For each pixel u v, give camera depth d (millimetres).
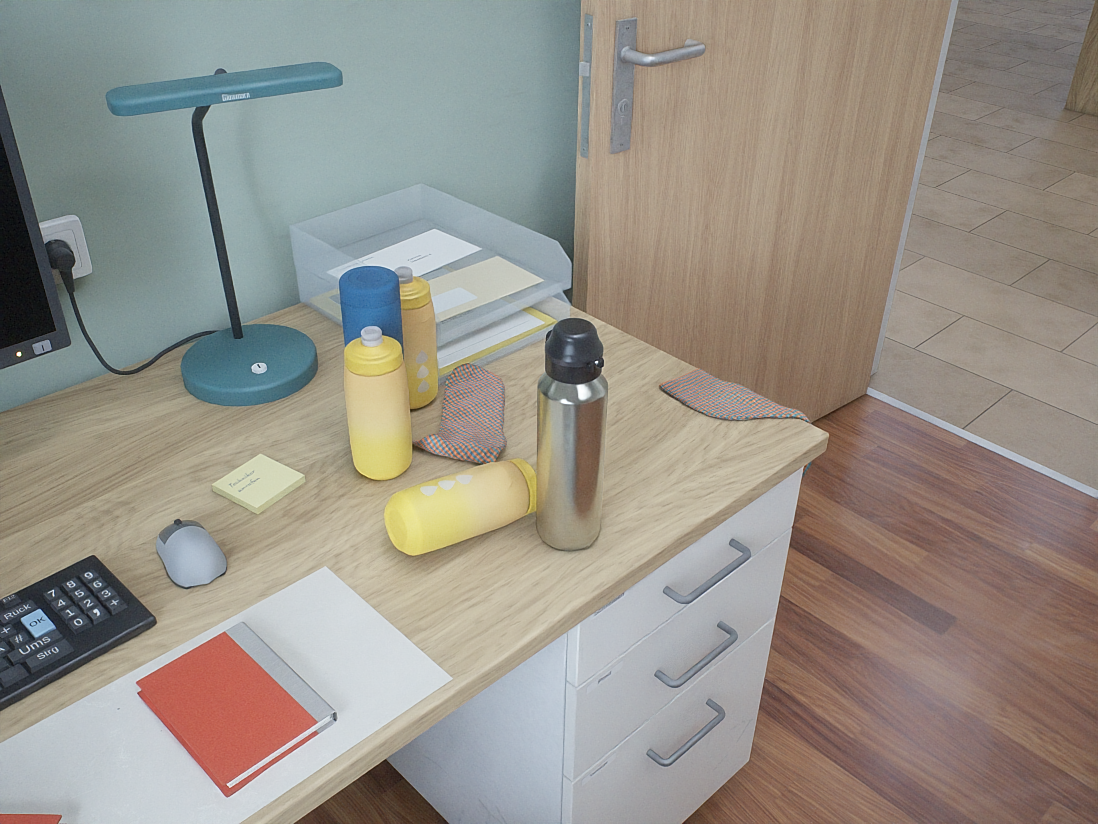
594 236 1859
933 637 2063
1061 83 5306
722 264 2137
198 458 1282
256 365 1404
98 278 1413
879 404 2768
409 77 1635
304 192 1587
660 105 1819
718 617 1396
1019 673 1987
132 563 1122
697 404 1391
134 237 1425
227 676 970
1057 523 2364
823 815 1722
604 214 1850
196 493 1225
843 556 2260
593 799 1356
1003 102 5021
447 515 1096
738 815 1720
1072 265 3505
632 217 1901
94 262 1400
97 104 1318
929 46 2266
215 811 869
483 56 1721
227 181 1489
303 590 1090
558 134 1919
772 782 1774
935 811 1732
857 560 2250
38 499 1211
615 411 1383
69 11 1250
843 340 2594
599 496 1125
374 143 1640
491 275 1557
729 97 1925
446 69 1679
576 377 1028
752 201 2108
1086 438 2650
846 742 1846
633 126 1800
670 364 1487
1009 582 2199
